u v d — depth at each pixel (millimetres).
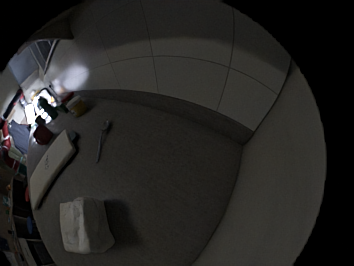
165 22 60
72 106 295
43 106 335
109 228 158
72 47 140
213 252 94
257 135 129
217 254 83
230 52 62
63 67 267
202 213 148
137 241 143
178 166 191
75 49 151
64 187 212
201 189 166
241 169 159
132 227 155
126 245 141
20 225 485
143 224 155
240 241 64
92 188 199
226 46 57
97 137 264
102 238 122
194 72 134
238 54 56
